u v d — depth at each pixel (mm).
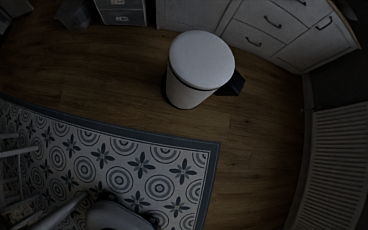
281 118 968
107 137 752
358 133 377
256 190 845
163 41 903
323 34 465
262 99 958
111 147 747
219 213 780
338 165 494
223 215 781
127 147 764
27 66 680
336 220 312
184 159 805
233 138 873
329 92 744
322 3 284
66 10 576
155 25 916
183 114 846
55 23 782
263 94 967
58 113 708
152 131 803
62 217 352
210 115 872
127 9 697
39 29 739
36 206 519
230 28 760
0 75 562
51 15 782
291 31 588
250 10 566
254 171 863
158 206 733
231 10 609
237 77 472
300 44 661
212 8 634
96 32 837
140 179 746
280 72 1045
